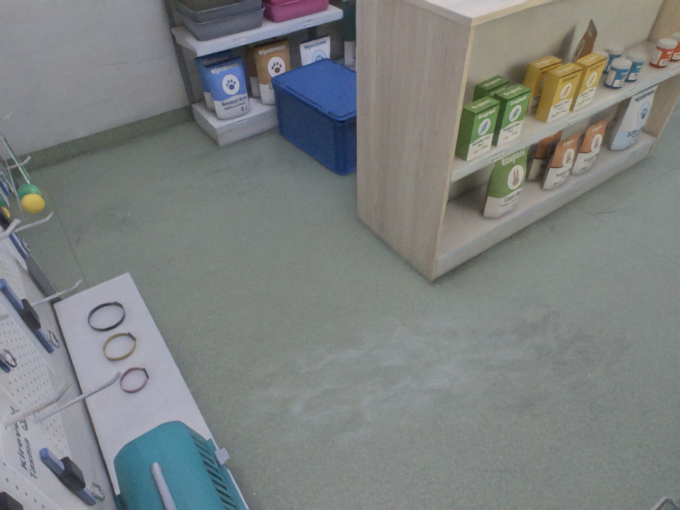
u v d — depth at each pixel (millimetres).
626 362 1636
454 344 1702
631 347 1678
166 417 1383
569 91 1717
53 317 1661
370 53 1612
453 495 1347
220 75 2488
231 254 2056
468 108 1497
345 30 2928
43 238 2158
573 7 1805
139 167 2543
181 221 2220
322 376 1623
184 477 1003
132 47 2474
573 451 1427
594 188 2321
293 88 2456
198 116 2765
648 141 2381
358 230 2147
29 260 1563
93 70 2433
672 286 1871
